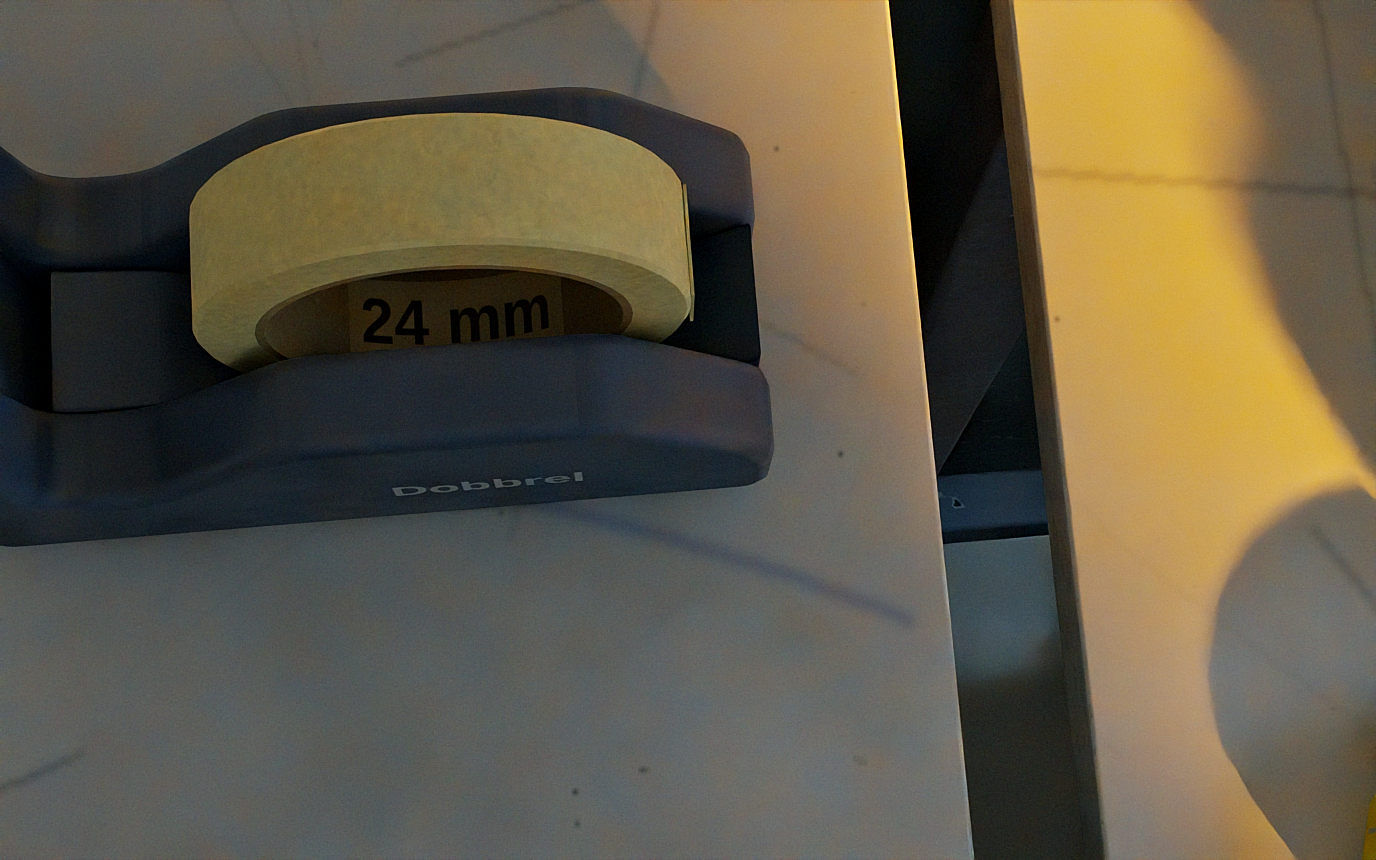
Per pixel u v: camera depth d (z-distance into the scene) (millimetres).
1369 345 502
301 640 484
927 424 496
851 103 512
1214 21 518
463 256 391
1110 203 508
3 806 475
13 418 438
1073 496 493
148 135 507
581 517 490
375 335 466
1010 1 519
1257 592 490
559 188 393
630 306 431
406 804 476
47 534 473
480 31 514
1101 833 479
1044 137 511
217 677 481
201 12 514
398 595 486
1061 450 496
